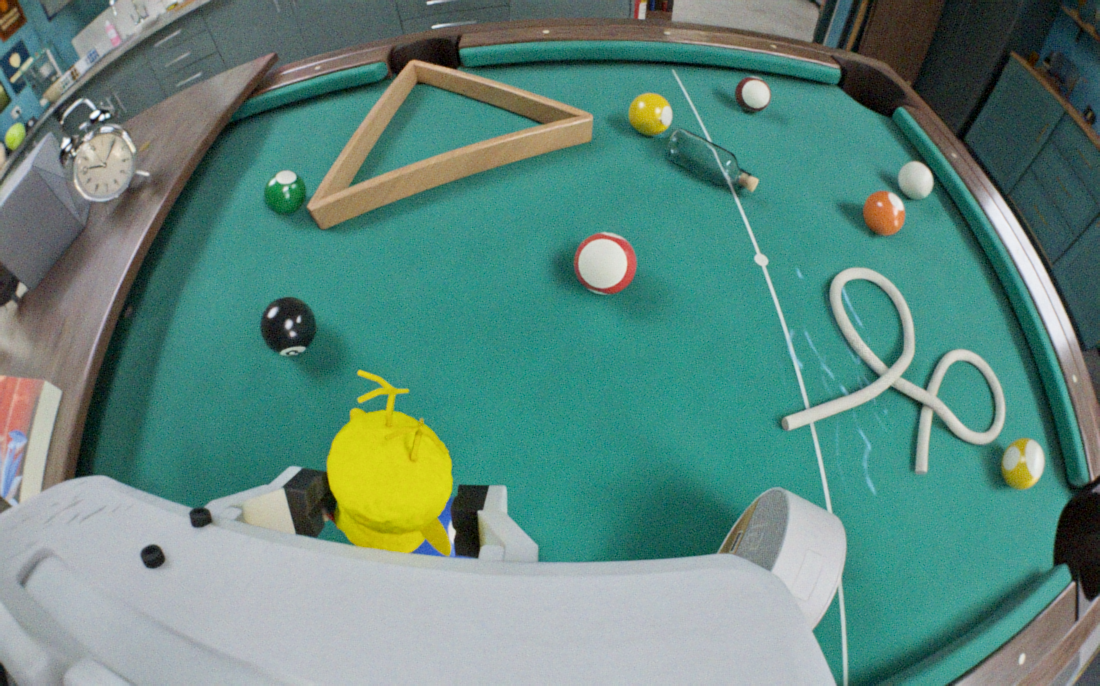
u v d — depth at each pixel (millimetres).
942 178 424
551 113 452
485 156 418
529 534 267
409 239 393
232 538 72
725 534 261
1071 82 811
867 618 218
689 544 260
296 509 113
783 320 340
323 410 311
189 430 300
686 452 291
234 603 54
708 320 342
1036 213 1303
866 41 1831
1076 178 943
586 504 276
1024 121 1214
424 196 421
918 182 389
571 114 436
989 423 279
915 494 259
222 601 54
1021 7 858
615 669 53
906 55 1830
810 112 508
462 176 428
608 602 68
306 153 480
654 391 314
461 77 489
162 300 375
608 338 336
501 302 355
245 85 490
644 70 546
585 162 439
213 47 1358
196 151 410
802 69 524
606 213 401
